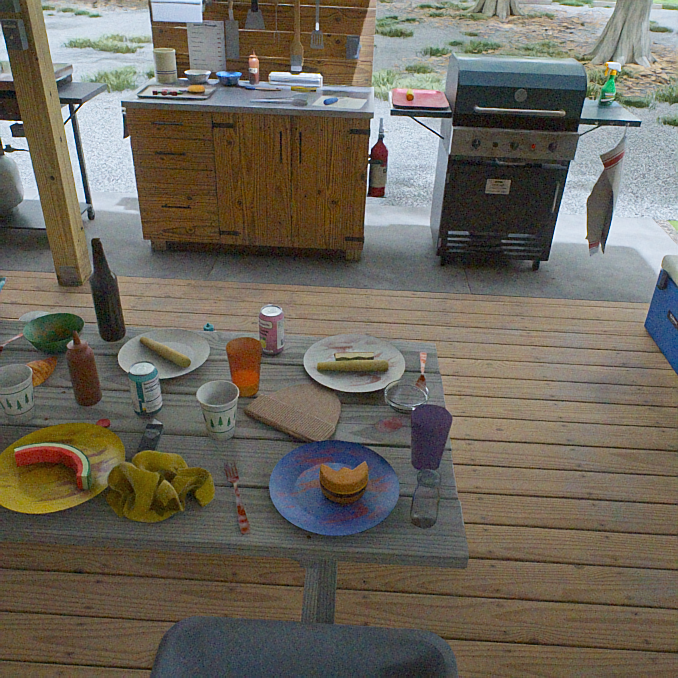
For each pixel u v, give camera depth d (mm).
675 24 15281
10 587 1947
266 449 1403
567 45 11422
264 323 1651
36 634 1823
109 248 3953
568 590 2004
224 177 3601
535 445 2565
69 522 1216
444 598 1966
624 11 9726
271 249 3926
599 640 1866
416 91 3751
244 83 3842
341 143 3470
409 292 3607
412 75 8921
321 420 1459
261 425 1468
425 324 3322
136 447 1394
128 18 12913
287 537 1203
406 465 1375
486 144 3417
